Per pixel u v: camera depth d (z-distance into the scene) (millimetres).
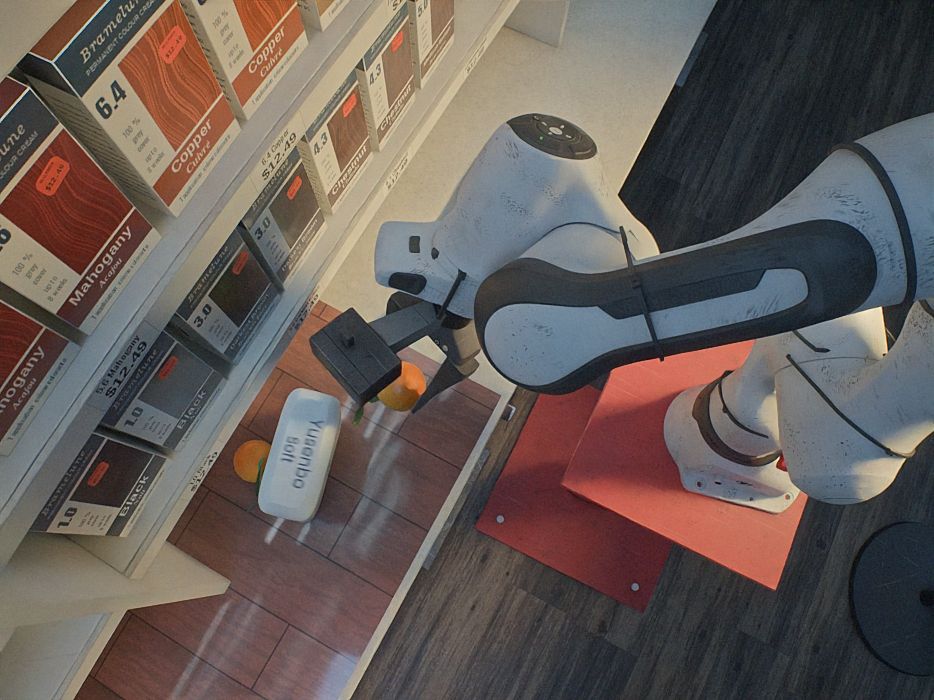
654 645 1620
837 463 568
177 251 452
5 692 570
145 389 522
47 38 307
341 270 970
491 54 1100
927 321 509
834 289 345
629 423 956
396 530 857
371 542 852
